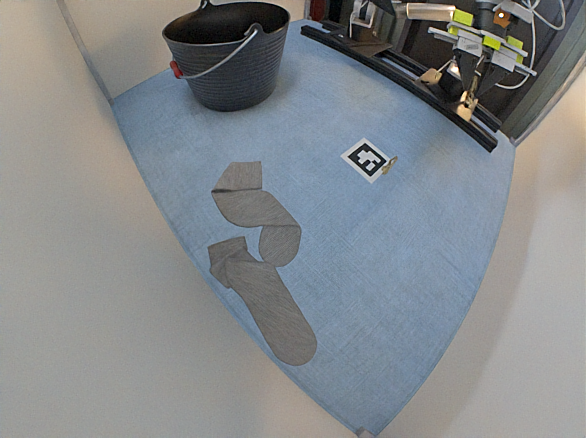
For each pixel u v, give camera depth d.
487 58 0.249
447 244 0.405
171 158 0.522
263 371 0.215
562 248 0.177
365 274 0.382
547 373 0.079
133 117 0.609
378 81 0.716
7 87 0.071
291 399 0.193
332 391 0.269
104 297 0.084
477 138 0.570
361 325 0.331
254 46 0.431
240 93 0.542
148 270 0.168
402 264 0.389
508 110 1.090
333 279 0.379
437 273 0.373
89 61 0.512
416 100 0.670
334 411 0.247
